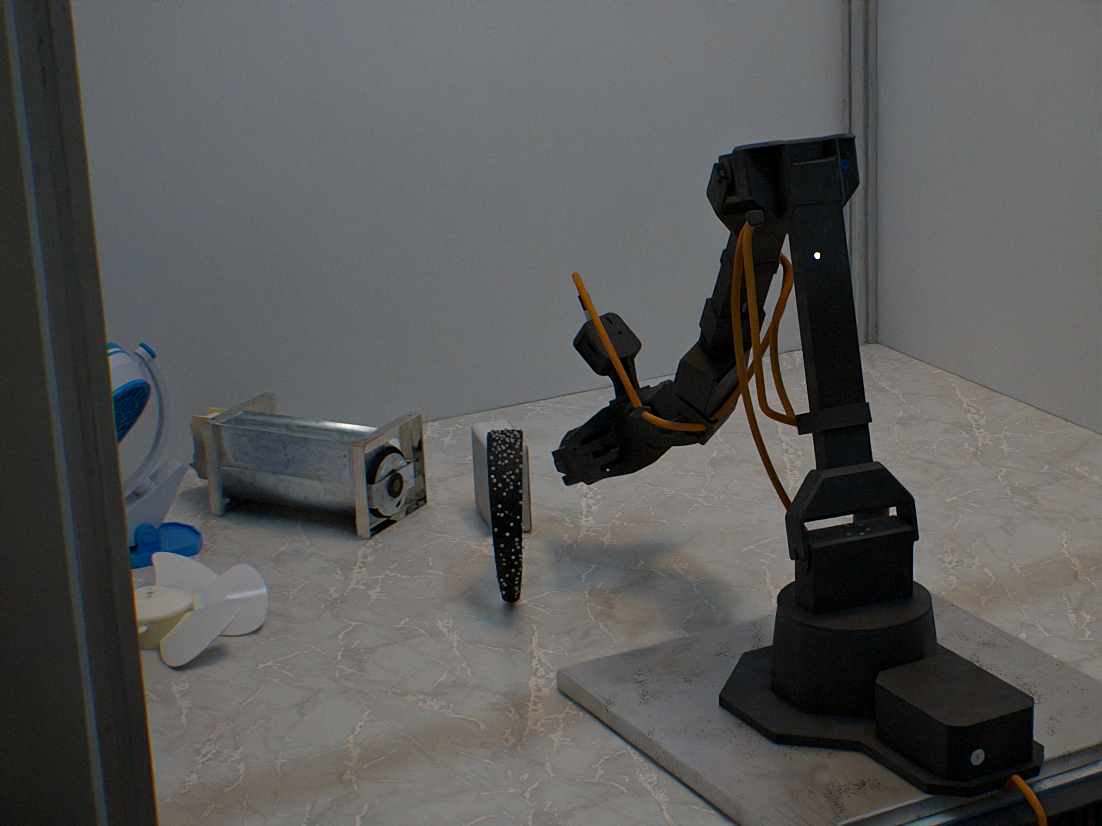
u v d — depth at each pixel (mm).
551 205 2671
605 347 2142
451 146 2586
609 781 1829
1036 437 2586
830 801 1755
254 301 2511
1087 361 2588
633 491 2439
